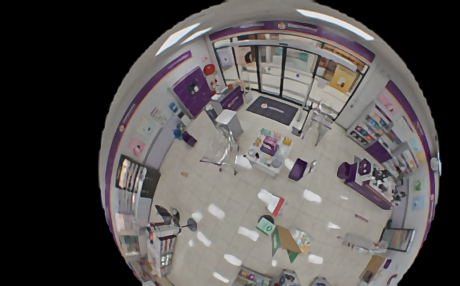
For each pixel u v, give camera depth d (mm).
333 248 2161
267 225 2058
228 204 2590
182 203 2546
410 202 1206
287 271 2014
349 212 2457
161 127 2331
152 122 1826
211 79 3230
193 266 1883
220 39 1410
